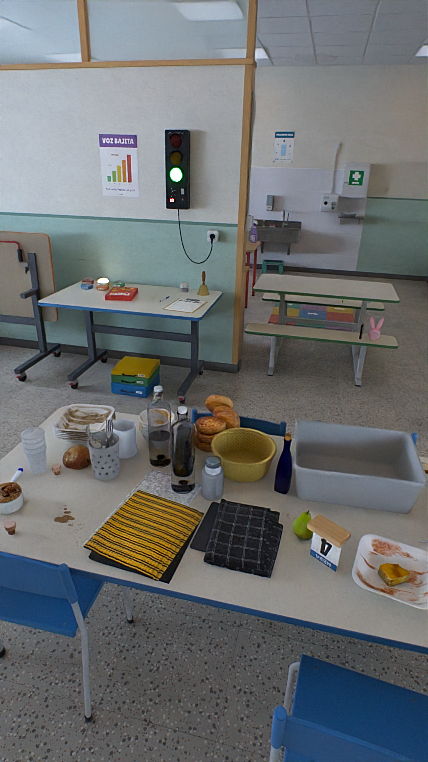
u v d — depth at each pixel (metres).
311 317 5.268
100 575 1.175
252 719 1.446
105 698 1.492
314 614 1.084
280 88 6.504
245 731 1.414
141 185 3.372
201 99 3.037
